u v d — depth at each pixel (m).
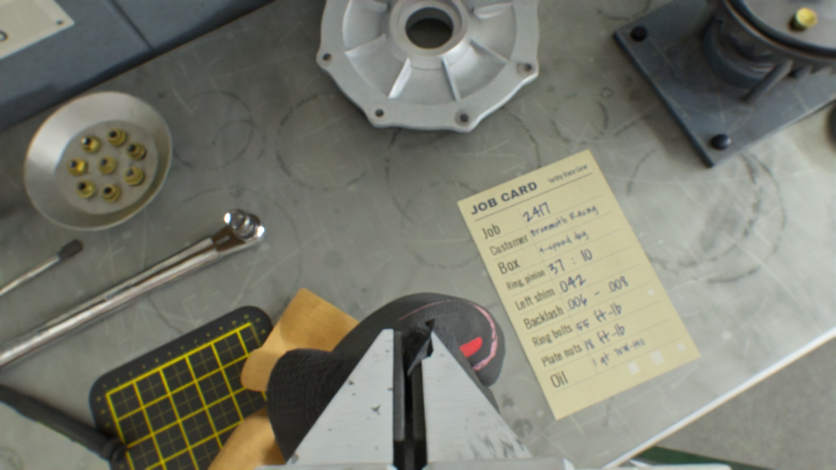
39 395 0.542
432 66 0.573
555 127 0.596
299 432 0.154
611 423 0.519
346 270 0.564
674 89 0.590
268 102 0.615
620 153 0.586
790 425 1.318
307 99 0.614
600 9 0.631
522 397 0.527
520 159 0.588
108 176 0.584
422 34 0.630
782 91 0.585
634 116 0.597
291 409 0.152
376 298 0.556
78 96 0.625
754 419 1.324
